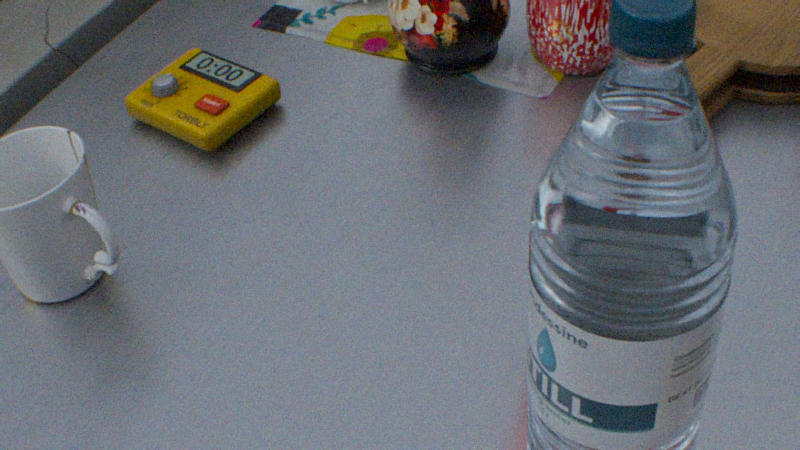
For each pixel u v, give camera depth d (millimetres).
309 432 675
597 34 824
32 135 734
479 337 709
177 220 801
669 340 461
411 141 833
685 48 384
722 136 812
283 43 930
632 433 510
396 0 848
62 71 991
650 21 372
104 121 886
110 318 747
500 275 741
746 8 850
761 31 829
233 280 759
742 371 676
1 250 713
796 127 814
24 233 694
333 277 752
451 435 665
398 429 671
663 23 372
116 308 752
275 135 852
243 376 706
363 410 682
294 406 688
